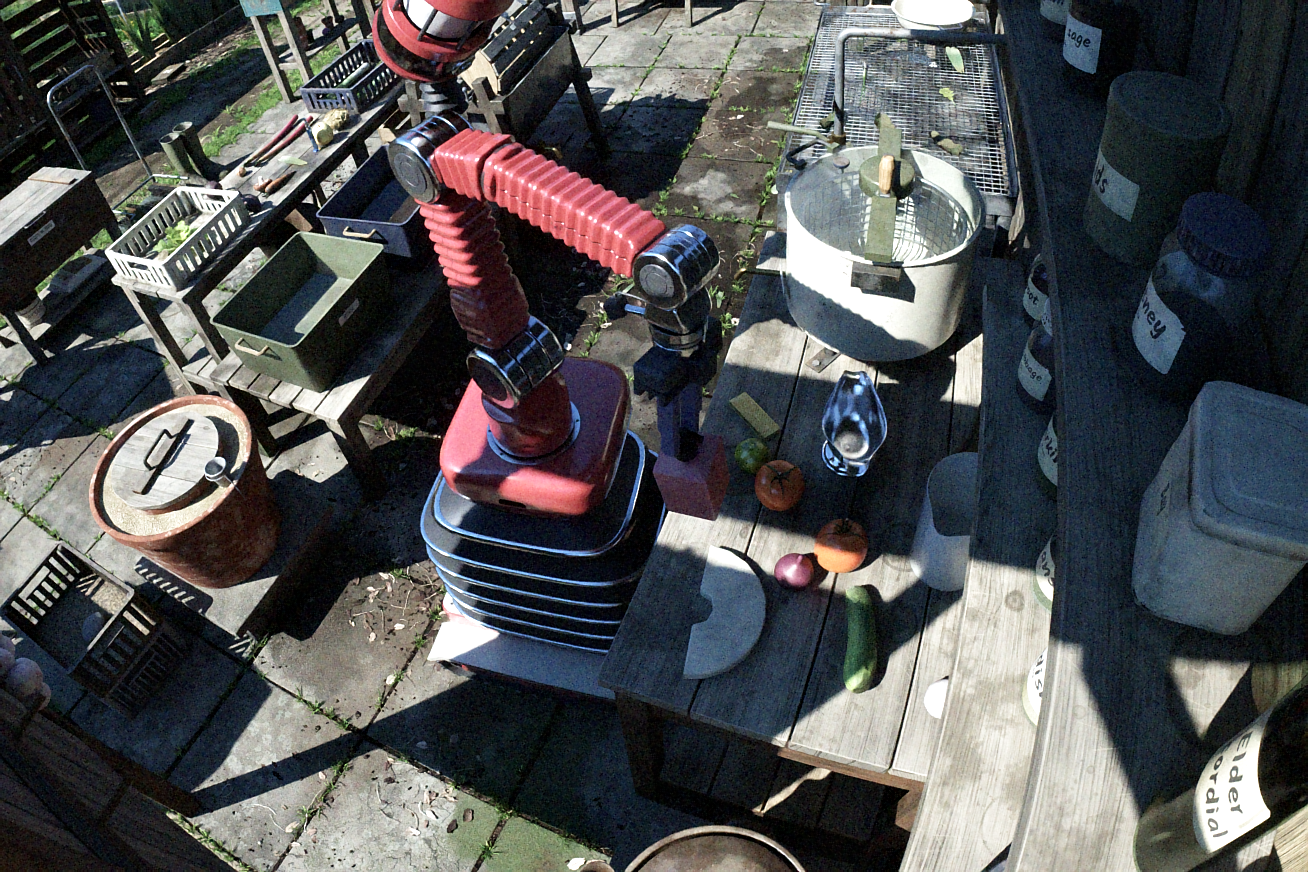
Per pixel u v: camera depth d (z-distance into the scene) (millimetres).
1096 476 366
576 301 2855
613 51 4517
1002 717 483
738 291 2639
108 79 6145
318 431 2685
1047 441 610
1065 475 379
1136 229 457
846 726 829
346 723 1786
